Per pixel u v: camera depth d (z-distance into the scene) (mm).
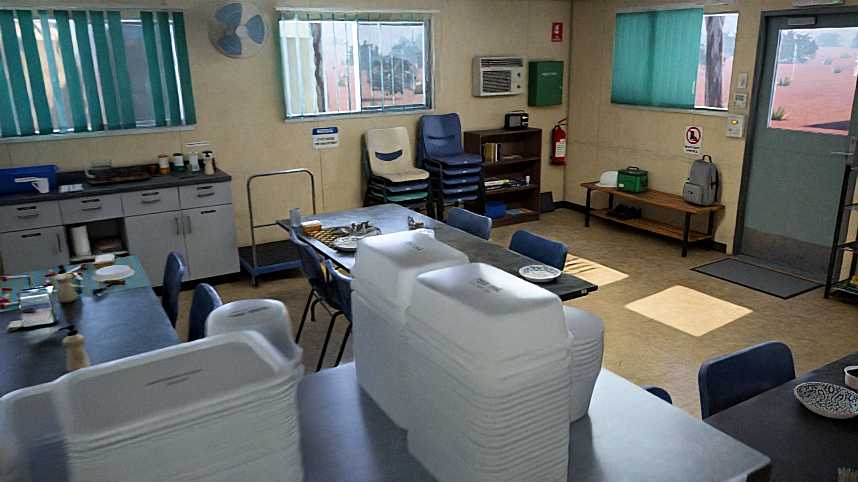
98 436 472
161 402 522
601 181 6718
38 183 4553
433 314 686
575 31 7118
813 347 4086
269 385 542
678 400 3503
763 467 745
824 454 1801
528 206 7295
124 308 2913
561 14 7054
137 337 2613
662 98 6127
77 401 526
